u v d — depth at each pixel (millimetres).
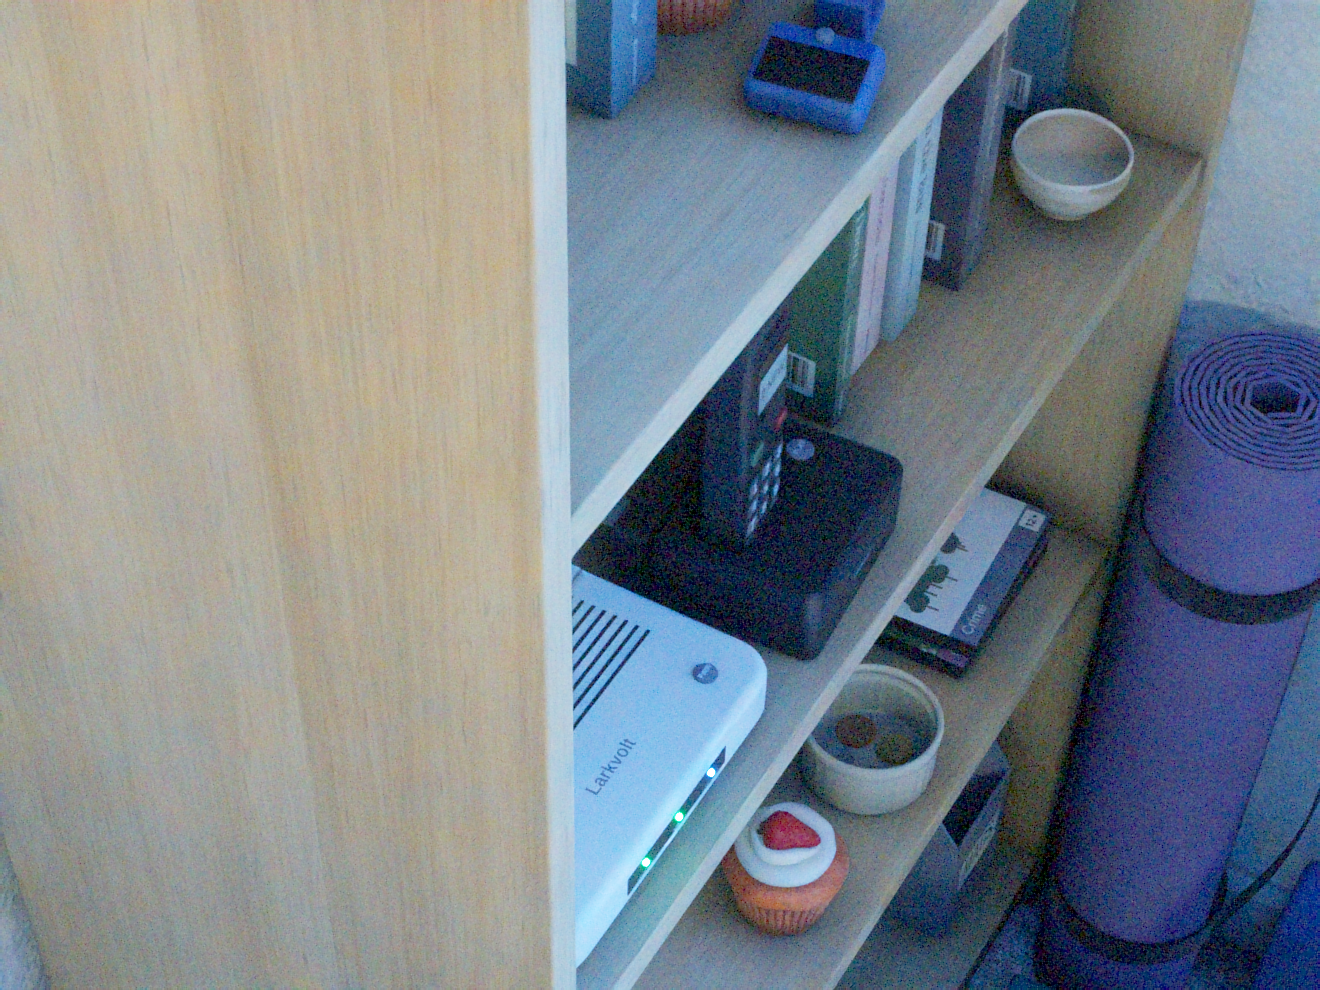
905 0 1025
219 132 761
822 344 1299
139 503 929
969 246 1389
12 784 1148
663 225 941
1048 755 1941
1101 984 1979
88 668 1037
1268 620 1628
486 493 826
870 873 1580
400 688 935
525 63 682
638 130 970
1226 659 1662
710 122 975
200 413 870
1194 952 1963
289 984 1159
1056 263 1424
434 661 911
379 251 765
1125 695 1739
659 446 899
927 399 1358
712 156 964
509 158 711
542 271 743
